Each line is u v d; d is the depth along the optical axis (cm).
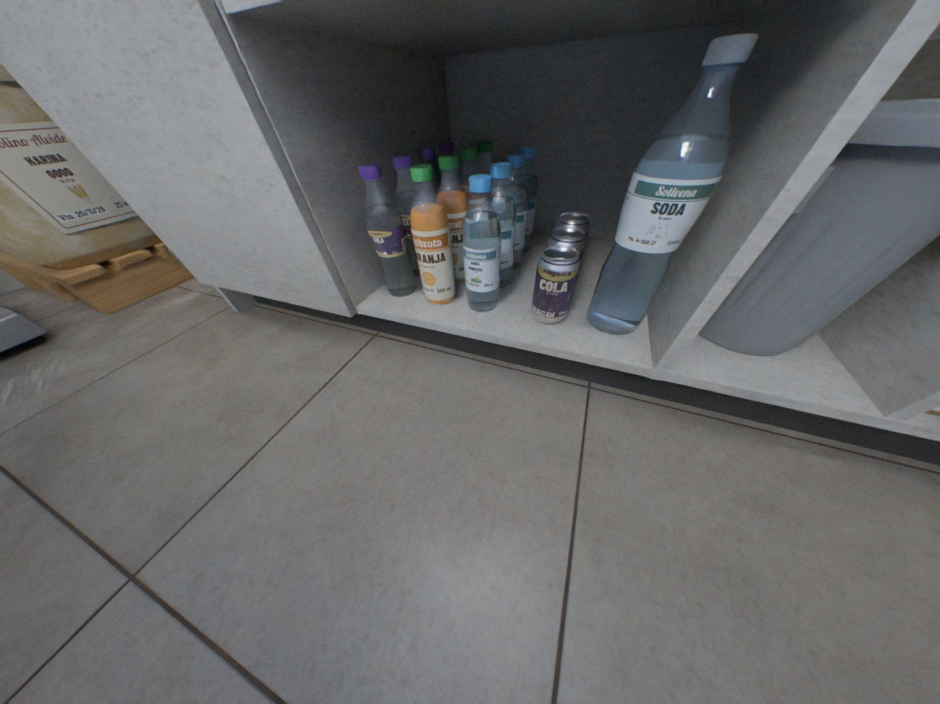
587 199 68.6
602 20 37.9
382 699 25.2
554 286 40.0
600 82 53.9
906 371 30.1
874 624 27.3
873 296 35.3
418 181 37.9
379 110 46.9
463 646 27.4
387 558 33.0
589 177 65.3
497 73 58.4
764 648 26.5
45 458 45.0
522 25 37.9
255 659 27.4
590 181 65.8
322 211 41.6
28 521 38.0
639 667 25.9
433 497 37.9
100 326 73.4
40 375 60.0
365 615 29.4
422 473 40.4
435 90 59.7
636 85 52.5
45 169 63.1
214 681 26.5
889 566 30.5
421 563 32.5
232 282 60.5
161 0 26.0
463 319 48.5
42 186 63.3
